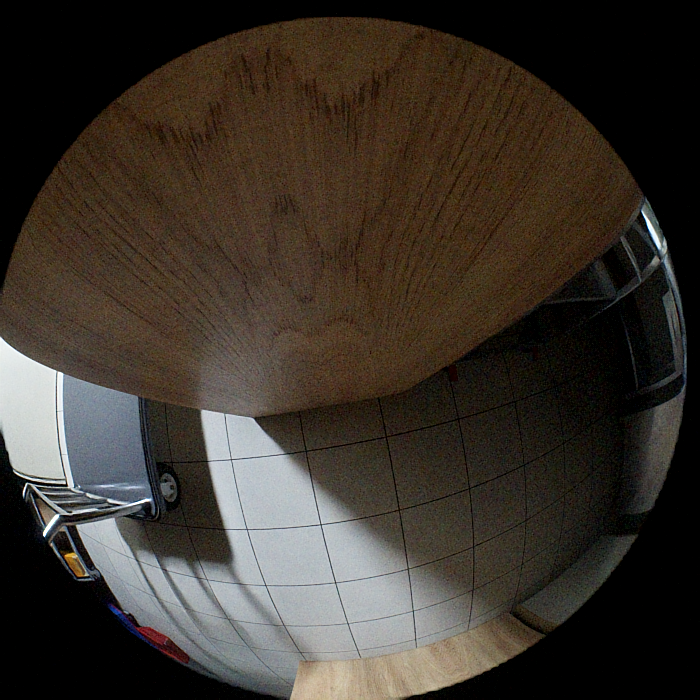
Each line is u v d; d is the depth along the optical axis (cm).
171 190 6.7
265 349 25.9
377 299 19.7
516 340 106.5
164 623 58.1
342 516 88.7
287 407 80.0
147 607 61.3
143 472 63.8
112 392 70.2
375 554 84.2
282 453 94.7
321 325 22.7
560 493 86.7
